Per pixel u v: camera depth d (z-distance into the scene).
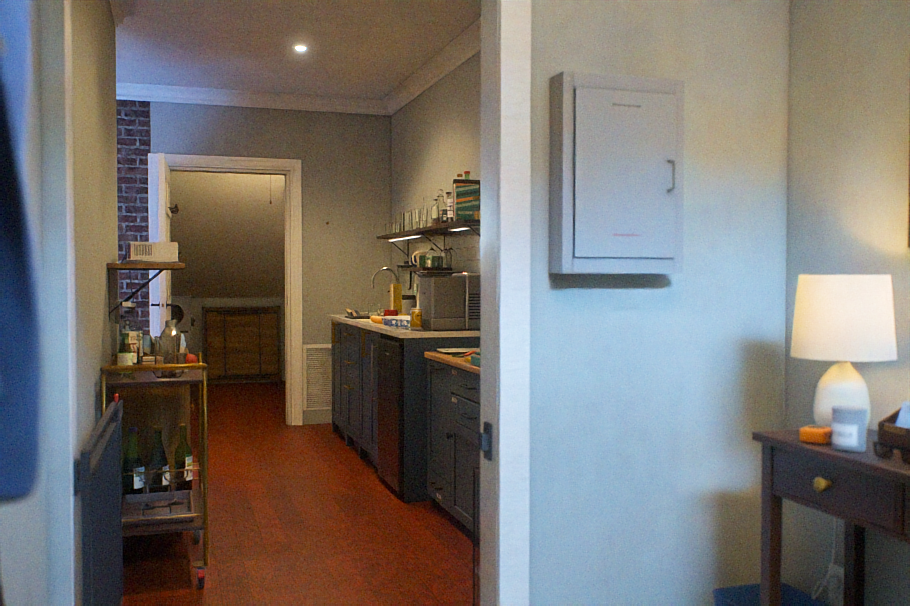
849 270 2.325
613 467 2.408
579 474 2.377
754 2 2.505
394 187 7.055
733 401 2.523
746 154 2.512
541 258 2.322
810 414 2.473
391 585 3.347
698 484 2.495
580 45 2.339
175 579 3.413
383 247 7.148
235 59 5.718
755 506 2.558
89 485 2.036
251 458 5.684
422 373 4.574
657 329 2.438
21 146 0.838
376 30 5.043
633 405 2.422
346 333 5.878
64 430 1.971
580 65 2.341
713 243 2.487
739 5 2.490
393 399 4.679
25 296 0.776
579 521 2.381
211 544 3.859
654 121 2.306
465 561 3.630
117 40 5.259
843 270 2.346
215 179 8.003
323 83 6.427
